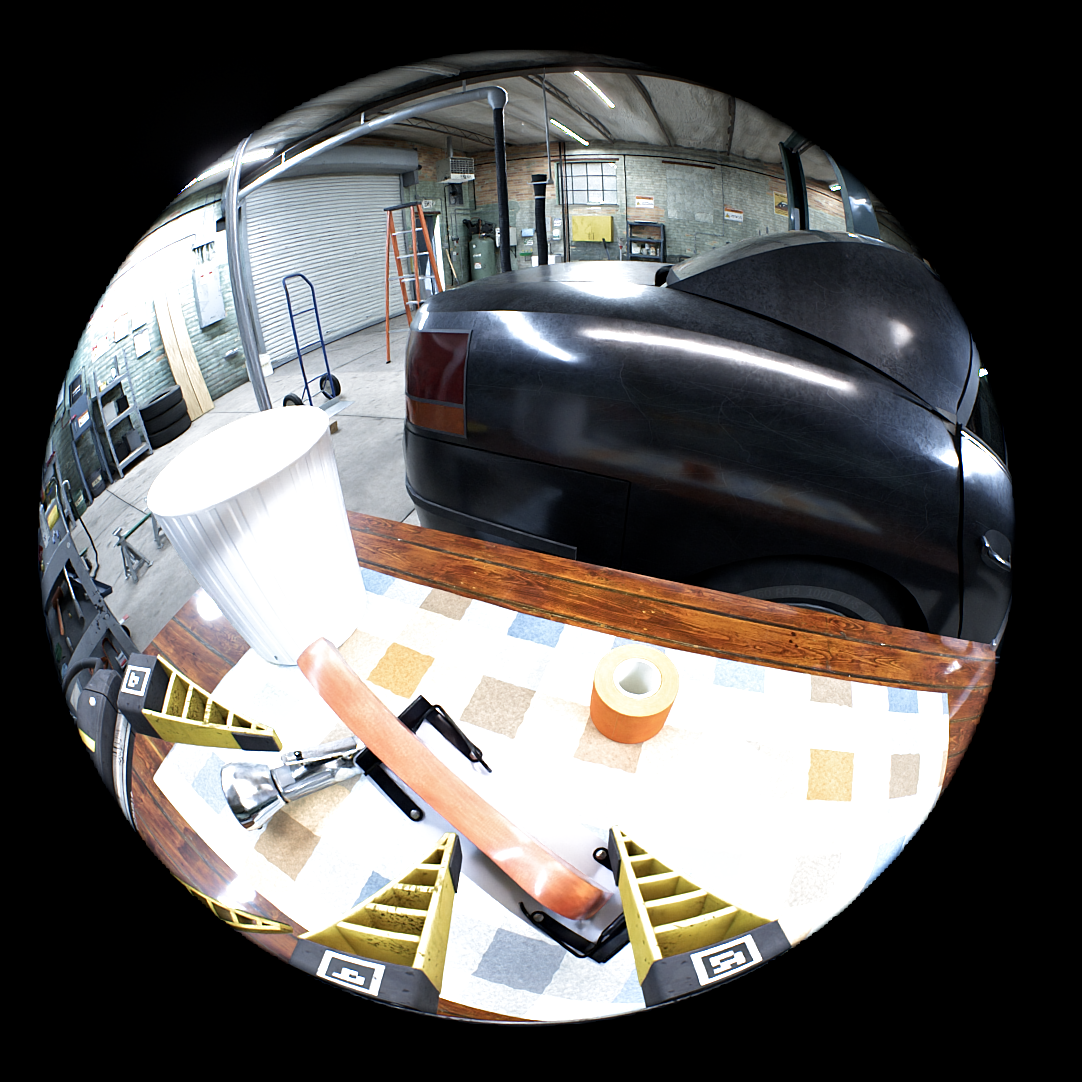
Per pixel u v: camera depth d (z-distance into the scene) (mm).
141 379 3253
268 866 300
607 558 845
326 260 5358
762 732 420
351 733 450
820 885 243
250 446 542
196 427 3688
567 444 747
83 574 718
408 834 357
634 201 7164
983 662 375
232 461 532
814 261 553
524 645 551
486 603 608
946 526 487
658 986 54
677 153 5998
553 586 637
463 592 635
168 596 1668
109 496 2717
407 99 2195
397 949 79
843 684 447
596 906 121
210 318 3855
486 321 754
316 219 4791
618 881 121
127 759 122
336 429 3012
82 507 2530
